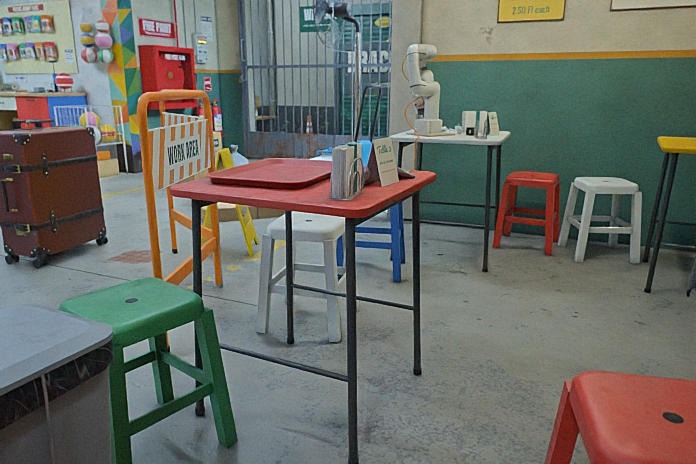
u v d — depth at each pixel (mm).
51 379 906
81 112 6125
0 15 6402
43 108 5761
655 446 825
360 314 2381
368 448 1502
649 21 3094
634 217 3010
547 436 1555
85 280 2787
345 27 9192
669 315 2377
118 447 1239
